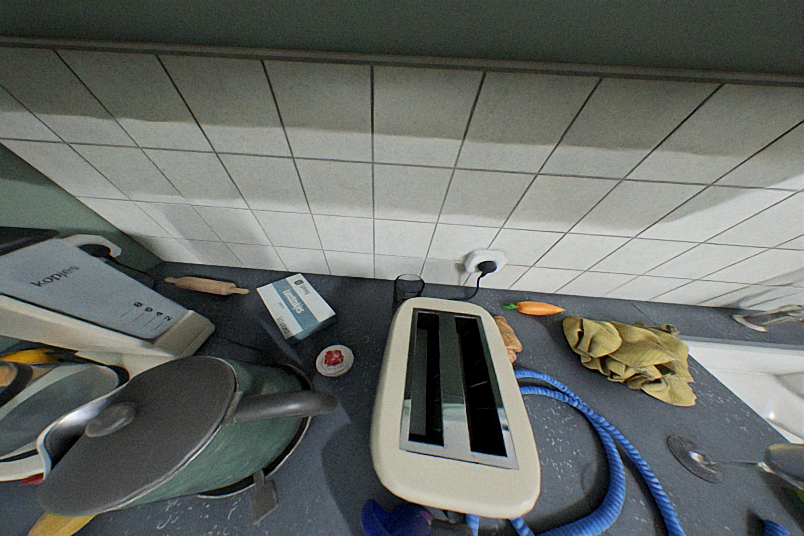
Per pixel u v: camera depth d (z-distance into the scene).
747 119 0.244
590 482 0.275
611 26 0.134
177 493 0.166
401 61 0.234
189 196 0.407
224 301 0.501
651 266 0.459
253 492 0.232
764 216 0.341
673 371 0.357
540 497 0.262
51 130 0.325
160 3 0.138
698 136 0.261
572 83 0.231
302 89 0.256
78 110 0.297
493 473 0.166
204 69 0.248
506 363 0.243
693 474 0.286
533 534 0.225
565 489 0.269
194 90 0.266
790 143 0.259
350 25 0.155
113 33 0.206
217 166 0.349
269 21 0.157
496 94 0.244
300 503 0.248
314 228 0.452
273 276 0.585
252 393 0.209
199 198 0.409
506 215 0.382
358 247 0.490
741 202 0.325
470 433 0.233
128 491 0.134
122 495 0.132
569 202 0.349
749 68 0.199
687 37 0.143
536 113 0.255
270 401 0.187
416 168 0.324
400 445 0.177
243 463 0.208
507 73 0.229
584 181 0.319
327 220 0.429
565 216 0.372
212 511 0.240
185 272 0.581
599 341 0.397
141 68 0.252
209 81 0.257
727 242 0.389
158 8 0.146
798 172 0.285
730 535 0.244
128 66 0.252
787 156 0.270
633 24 0.130
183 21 0.166
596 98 0.240
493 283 0.565
